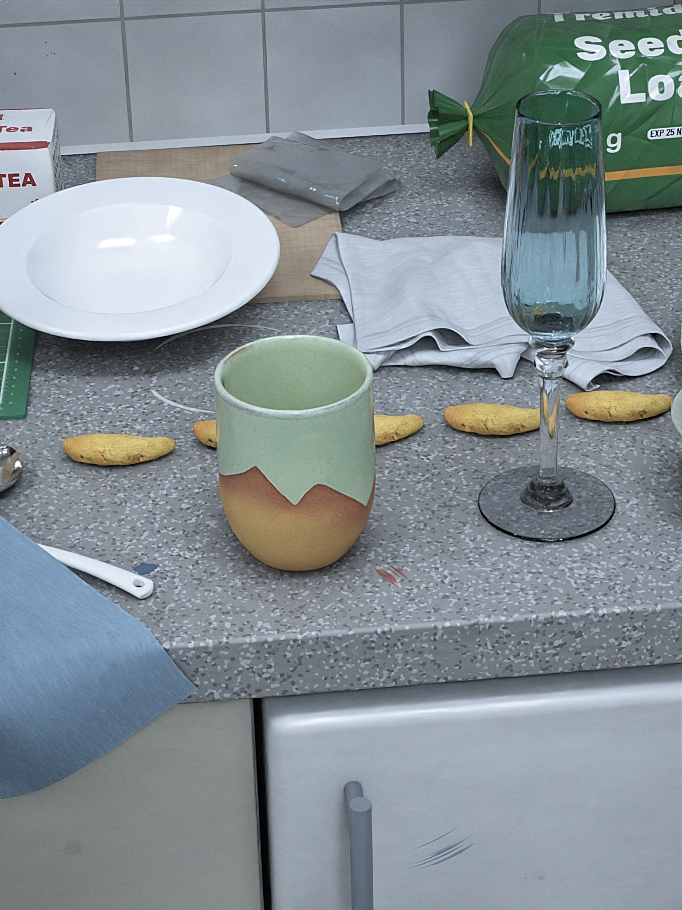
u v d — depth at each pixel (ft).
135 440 4.426
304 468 3.960
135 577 4.086
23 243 4.927
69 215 5.015
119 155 5.596
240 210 4.994
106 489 4.376
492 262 4.958
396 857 4.266
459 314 4.850
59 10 5.451
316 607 4.045
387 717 4.101
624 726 4.163
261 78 5.596
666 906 4.405
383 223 5.293
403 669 4.042
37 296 4.763
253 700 4.615
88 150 5.635
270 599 4.068
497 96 5.179
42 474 4.424
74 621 4.013
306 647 3.994
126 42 5.511
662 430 4.517
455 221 5.295
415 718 4.106
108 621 4.000
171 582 4.117
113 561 4.175
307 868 4.256
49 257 4.948
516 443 4.487
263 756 4.390
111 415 4.603
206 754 4.259
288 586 4.100
